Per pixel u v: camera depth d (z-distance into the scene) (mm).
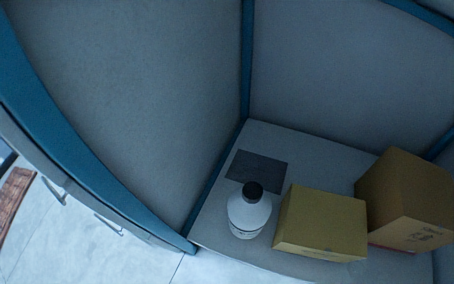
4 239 450
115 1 113
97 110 148
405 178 274
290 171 535
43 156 102
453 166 331
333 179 508
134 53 166
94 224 595
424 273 268
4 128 65
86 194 156
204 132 426
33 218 568
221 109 489
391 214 262
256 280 486
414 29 249
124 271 489
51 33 76
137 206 210
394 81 385
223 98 478
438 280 243
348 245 284
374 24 306
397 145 530
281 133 643
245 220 299
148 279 480
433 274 273
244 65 531
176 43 226
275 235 394
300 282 470
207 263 527
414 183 264
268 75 576
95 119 149
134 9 138
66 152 104
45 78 87
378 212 311
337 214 330
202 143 434
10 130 70
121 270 490
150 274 492
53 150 93
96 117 149
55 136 92
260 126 668
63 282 414
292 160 562
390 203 278
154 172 277
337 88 503
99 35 118
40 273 409
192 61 282
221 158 599
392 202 272
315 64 478
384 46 333
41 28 66
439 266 265
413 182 265
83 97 128
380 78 405
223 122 538
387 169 327
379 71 392
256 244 400
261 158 570
